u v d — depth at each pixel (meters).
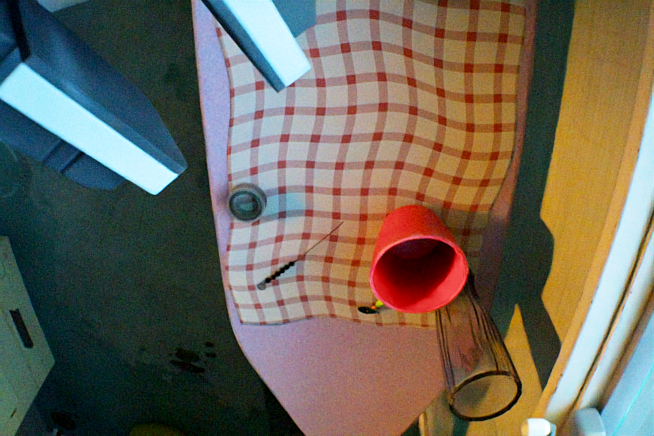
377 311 0.695
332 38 0.526
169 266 1.804
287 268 0.669
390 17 0.510
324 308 0.710
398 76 0.542
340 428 0.849
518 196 0.725
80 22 1.373
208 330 1.948
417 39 0.519
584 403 0.467
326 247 0.659
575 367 0.448
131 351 2.054
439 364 0.755
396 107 0.560
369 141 0.582
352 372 0.773
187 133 1.541
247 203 0.634
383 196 0.616
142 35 1.390
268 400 2.127
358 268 0.671
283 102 0.566
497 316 0.801
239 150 0.599
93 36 1.395
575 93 0.518
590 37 0.469
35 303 1.970
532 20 0.496
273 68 0.074
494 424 0.755
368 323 0.717
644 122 0.324
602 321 0.417
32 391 1.890
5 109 0.057
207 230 1.714
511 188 0.600
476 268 0.660
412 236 0.531
